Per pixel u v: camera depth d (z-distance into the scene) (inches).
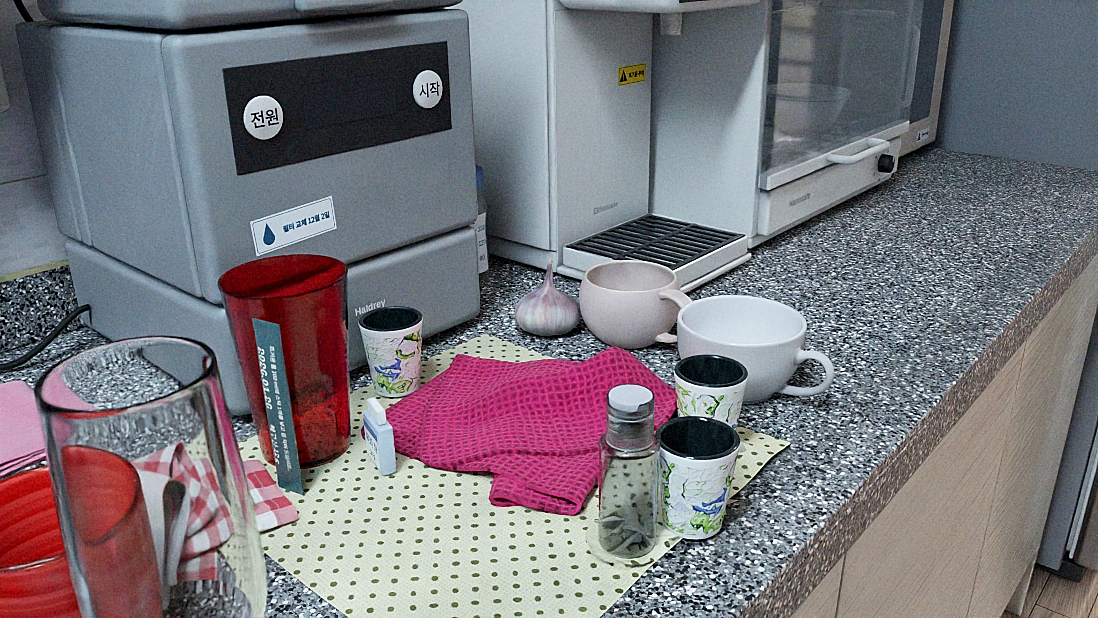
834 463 23.78
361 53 25.68
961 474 35.79
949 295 34.86
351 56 25.44
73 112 26.90
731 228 39.63
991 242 40.91
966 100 61.66
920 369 28.89
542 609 18.68
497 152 36.93
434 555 20.40
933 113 57.63
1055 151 58.81
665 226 40.60
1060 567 67.63
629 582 19.43
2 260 30.58
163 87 22.61
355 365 28.48
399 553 20.48
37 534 17.02
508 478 22.54
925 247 40.35
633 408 18.83
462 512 21.95
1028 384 42.80
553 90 34.31
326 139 25.49
